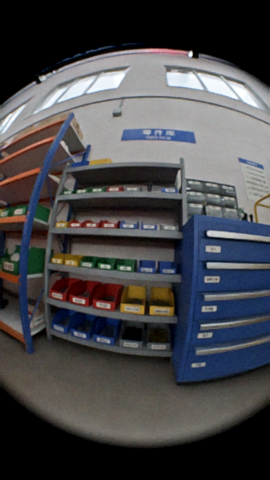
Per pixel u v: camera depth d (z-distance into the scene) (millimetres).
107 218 1034
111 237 952
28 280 1017
